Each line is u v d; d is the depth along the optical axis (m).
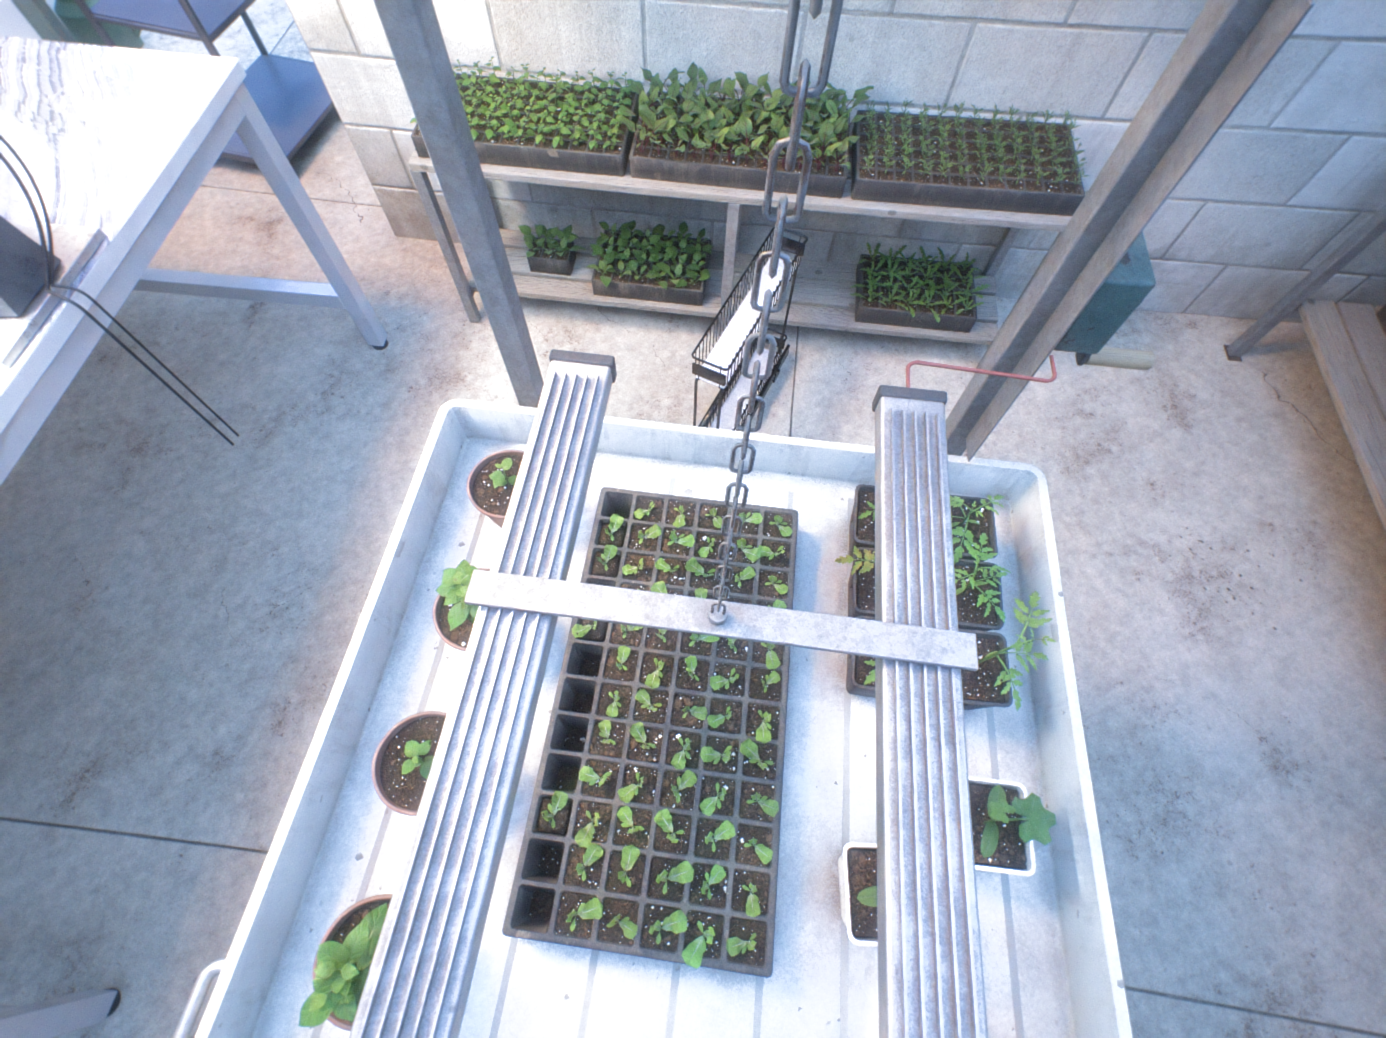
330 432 1.989
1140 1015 1.355
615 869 0.709
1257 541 1.846
